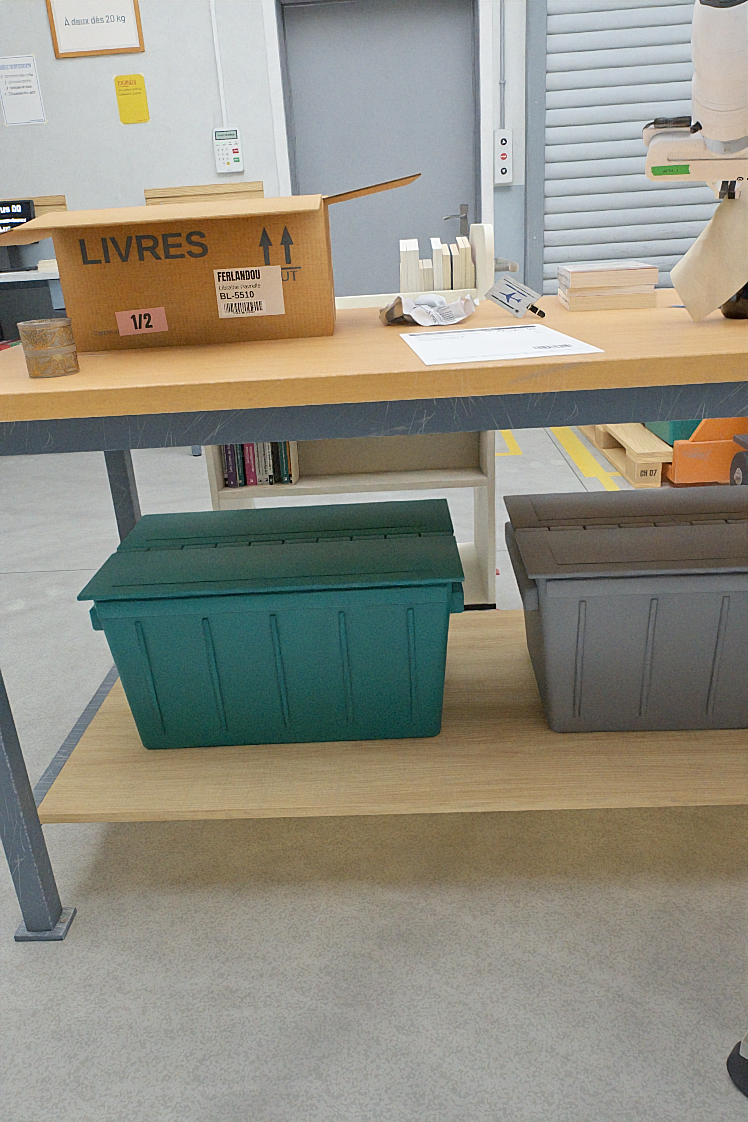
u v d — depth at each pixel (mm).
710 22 849
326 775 1339
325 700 1383
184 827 1557
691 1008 1142
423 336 1200
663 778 1280
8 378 1082
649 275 1365
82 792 1337
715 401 988
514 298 1366
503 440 4079
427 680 1362
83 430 1027
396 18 4183
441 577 1272
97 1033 1163
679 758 1323
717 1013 1133
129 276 1252
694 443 3113
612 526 1435
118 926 1342
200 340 1288
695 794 1240
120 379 1017
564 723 1394
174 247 1237
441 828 1511
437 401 999
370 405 1004
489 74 4026
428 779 1313
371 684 1367
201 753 1417
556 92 3993
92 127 4182
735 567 1243
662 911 1302
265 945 1288
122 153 4221
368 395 962
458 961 1238
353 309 1670
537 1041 1111
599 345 1032
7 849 1266
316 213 1224
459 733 1425
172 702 1388
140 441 1030
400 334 1237
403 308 1328
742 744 1347
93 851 1511
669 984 1179
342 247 4595
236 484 1996
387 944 1275
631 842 1447
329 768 1356
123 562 1414
